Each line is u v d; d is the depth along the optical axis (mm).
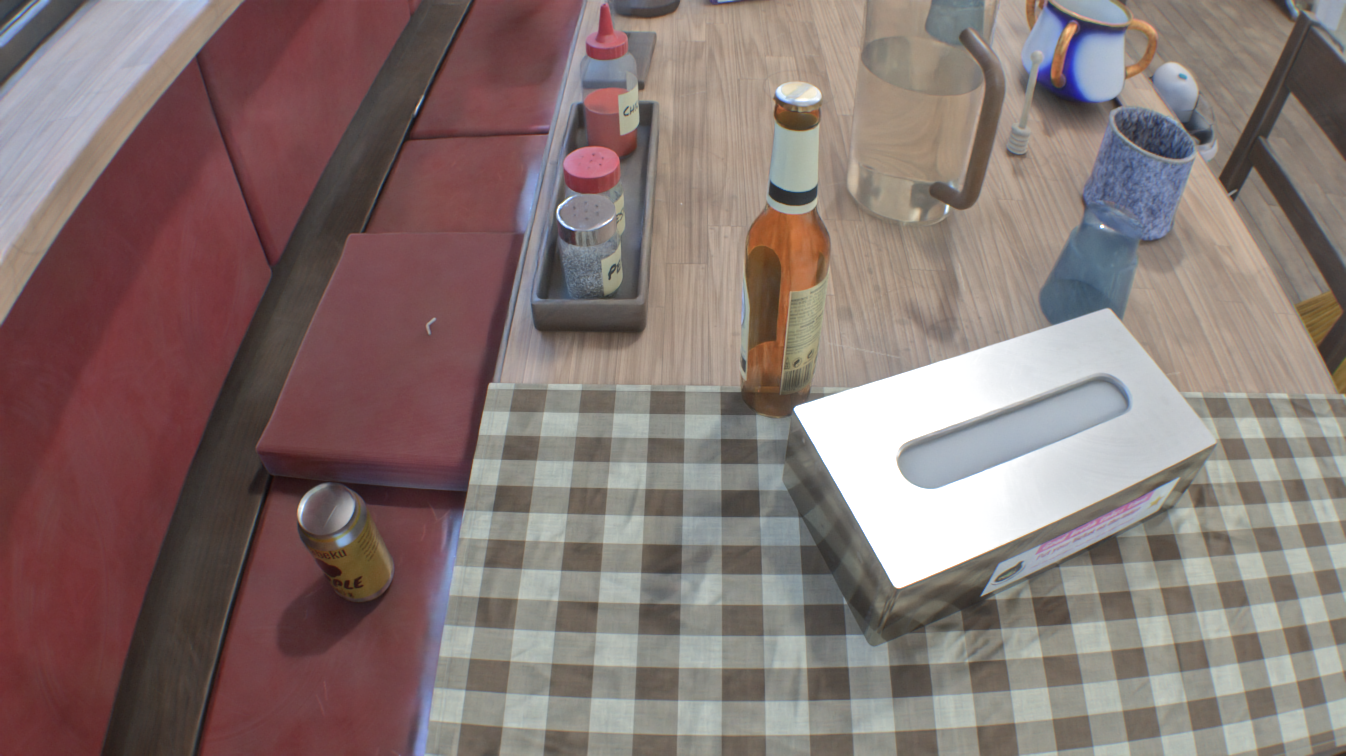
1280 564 495
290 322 1052
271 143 956
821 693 463
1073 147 811
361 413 884
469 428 870
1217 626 470
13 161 458
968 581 459
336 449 854
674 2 984
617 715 457
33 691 520
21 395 535
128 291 684
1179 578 495
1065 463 475
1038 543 462
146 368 719
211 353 845
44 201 426
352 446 856
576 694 465
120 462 675
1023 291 670
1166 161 650
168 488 757
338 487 741
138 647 732
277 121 966
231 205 872
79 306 610
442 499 875
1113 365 524
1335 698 424
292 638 769
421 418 879
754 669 473
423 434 865
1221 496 534
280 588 804
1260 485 538
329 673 747
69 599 585
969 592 474
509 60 1462
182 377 786
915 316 652
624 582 511
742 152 792
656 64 905
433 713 456
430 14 1622
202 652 758
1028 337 540
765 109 842
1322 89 908
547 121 1322
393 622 784
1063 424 501
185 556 829
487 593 506
